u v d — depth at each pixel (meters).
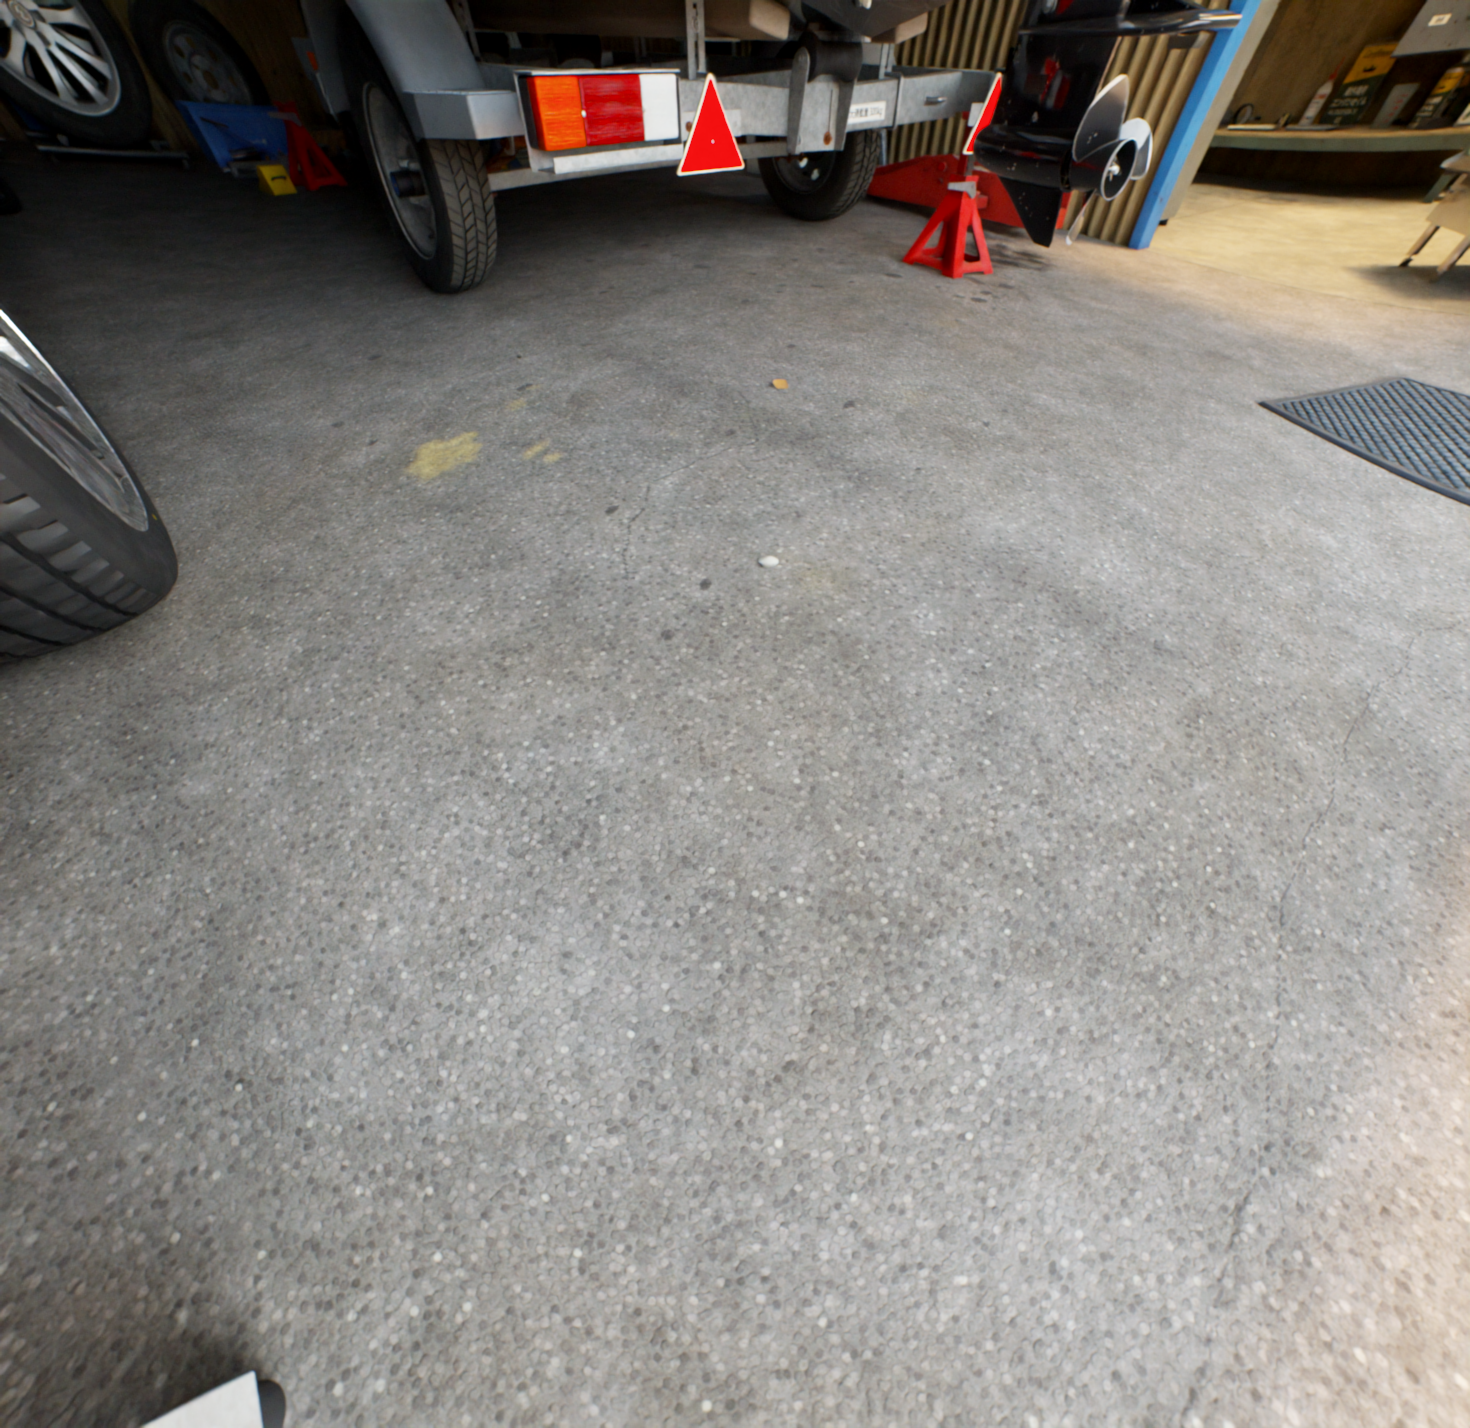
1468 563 0.922
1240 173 3.683
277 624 0.765
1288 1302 0.372
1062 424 1.126
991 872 0.577
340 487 0.965
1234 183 3.520
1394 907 0.547
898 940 0.540
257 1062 0.457
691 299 1.503
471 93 1.084
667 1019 0.499
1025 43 0.946
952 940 0.539
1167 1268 0.383
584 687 0.699
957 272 1.730
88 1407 0.340
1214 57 1.851
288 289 1.738
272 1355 0.350
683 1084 0.470
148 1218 0.390
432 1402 0.339
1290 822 0.608
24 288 1.687
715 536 0.859
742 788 0.626
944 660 0.731
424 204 1.415
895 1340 0.364
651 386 1.155
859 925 0.548
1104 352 1.415
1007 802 0.621
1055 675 0.723
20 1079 0.440
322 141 3.516
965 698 0.698
